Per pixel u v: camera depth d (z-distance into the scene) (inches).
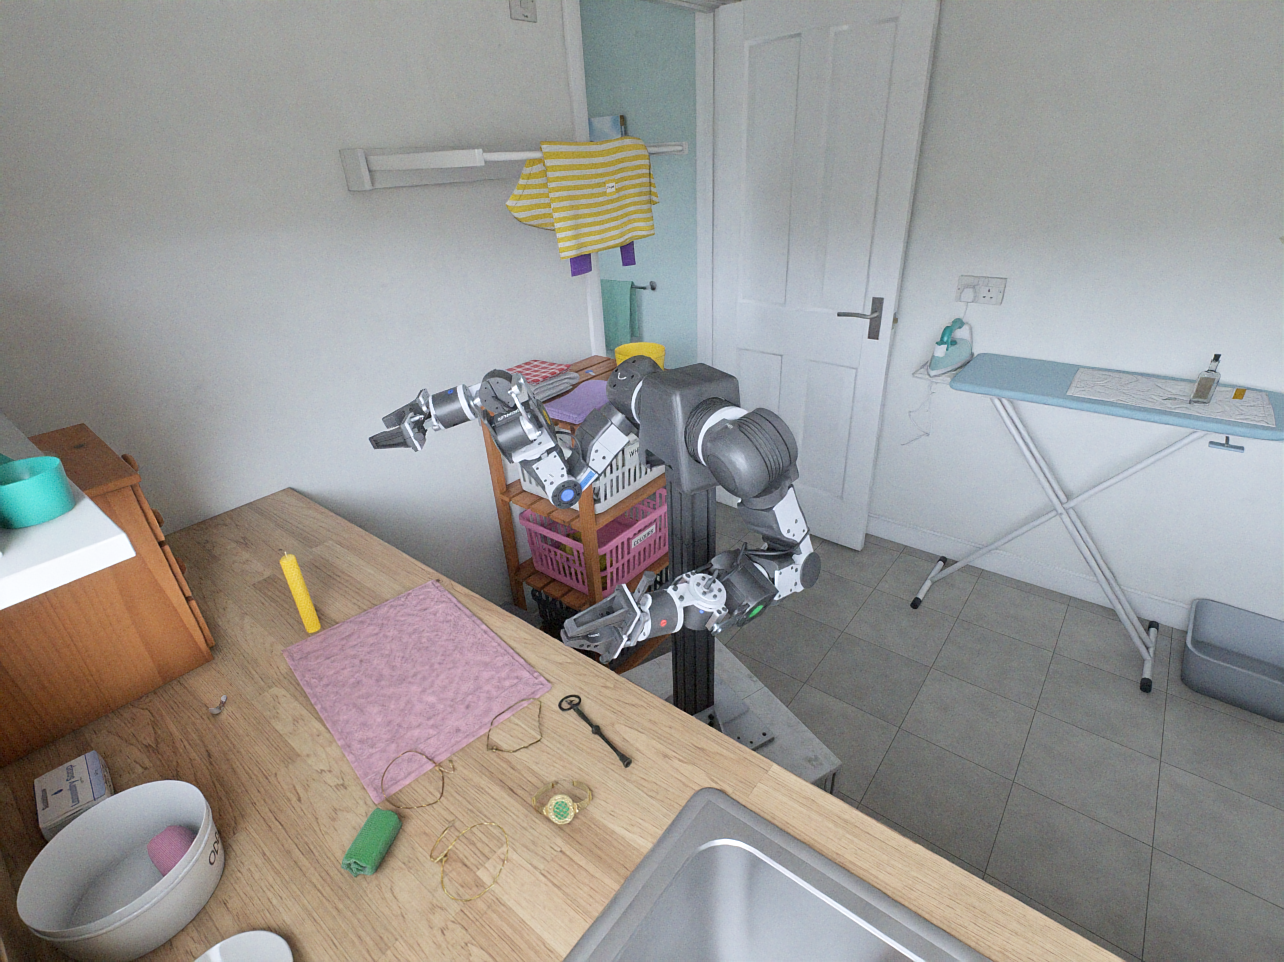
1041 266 79.64
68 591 30.93
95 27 39.94
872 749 71.02
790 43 81.93
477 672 35.02
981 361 82.30
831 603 93.91
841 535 106.06
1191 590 83.42
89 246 42.44
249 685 35.14
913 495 102.67
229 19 45.09
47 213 40.45
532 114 67.09
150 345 46.48
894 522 106.39
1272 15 60.22
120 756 31.20
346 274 56.26
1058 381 74.43
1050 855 59.67
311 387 56.46
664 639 86.39
